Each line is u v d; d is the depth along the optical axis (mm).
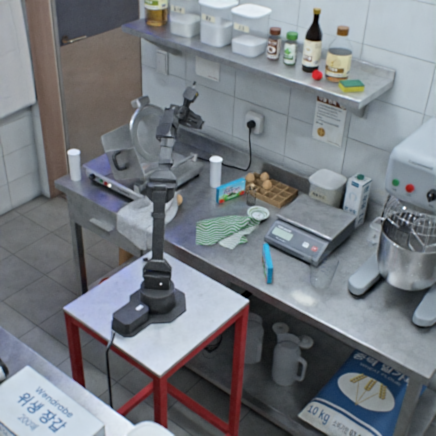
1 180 4191
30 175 4371
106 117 4757
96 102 4619
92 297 2363
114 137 2827
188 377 3210
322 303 2366
